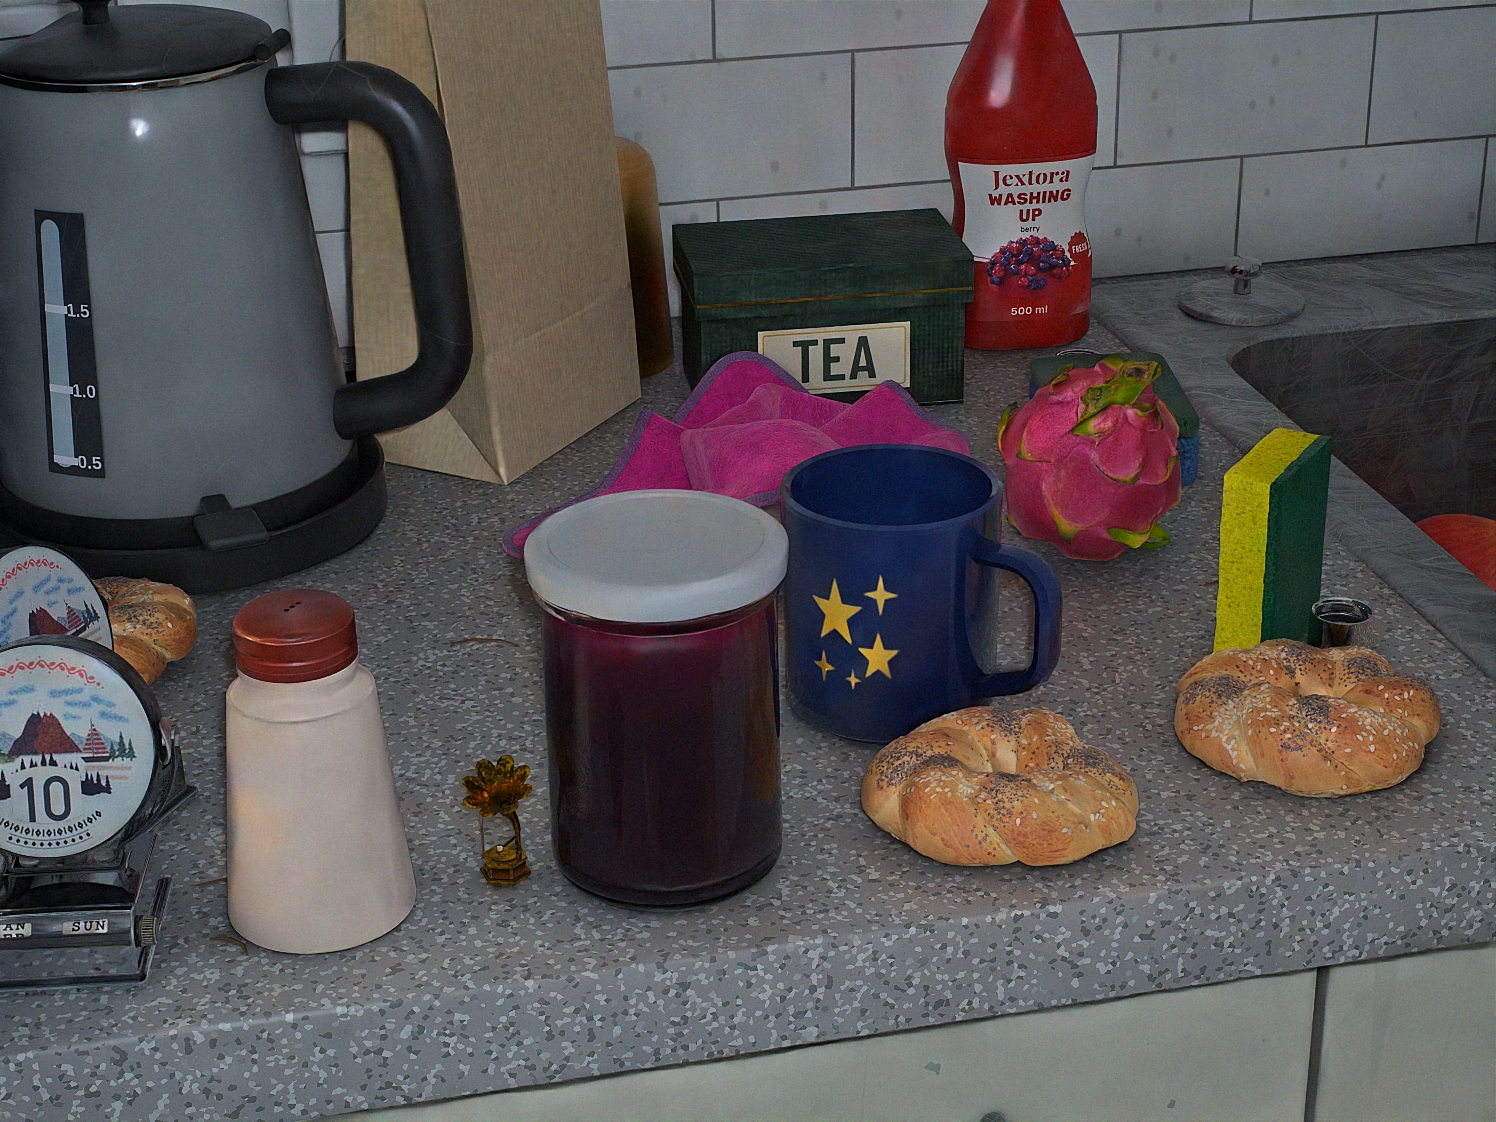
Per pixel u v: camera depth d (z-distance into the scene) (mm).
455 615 1042
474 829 884
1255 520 956
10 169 1025
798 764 922
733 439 1052
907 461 962
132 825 825
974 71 1266
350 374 1291
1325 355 1345
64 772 800
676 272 1270
